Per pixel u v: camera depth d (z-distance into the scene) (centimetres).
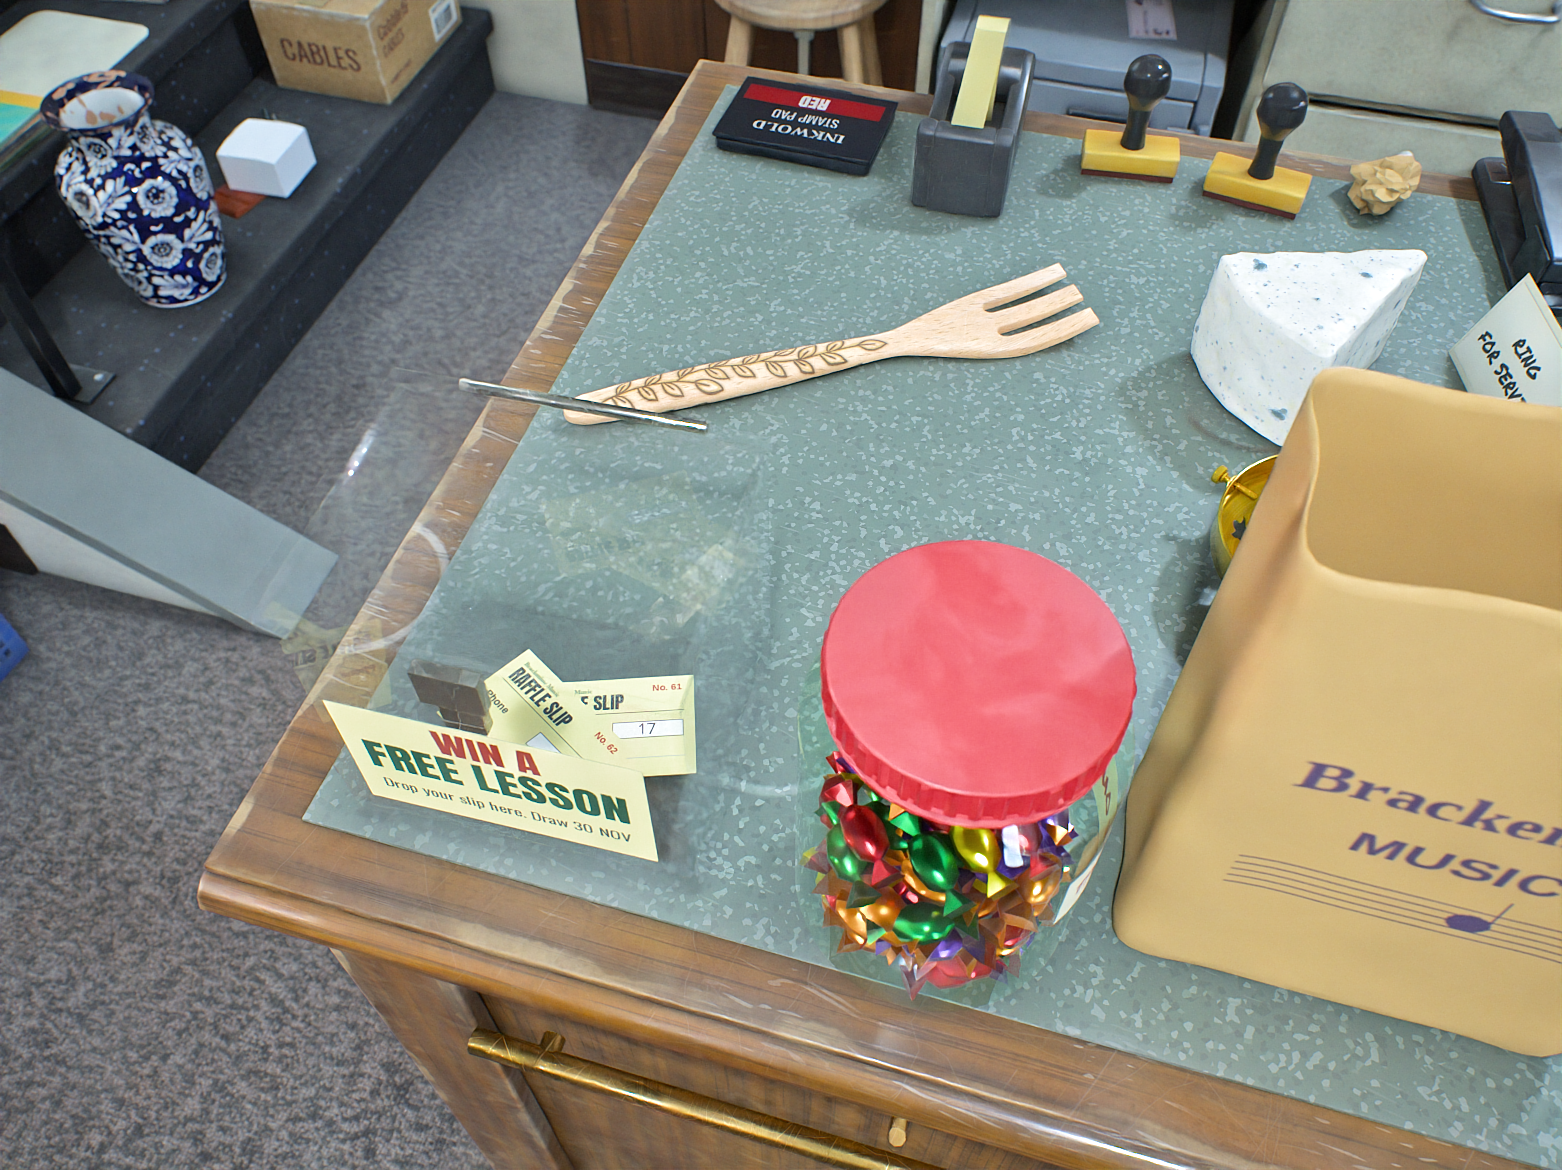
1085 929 49.6
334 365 204.7
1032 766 35.8
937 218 78.1
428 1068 78.9
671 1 229.4
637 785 43.9
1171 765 44.7
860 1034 47.3
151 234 174.1
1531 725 32.5
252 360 197.0
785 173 81.0
